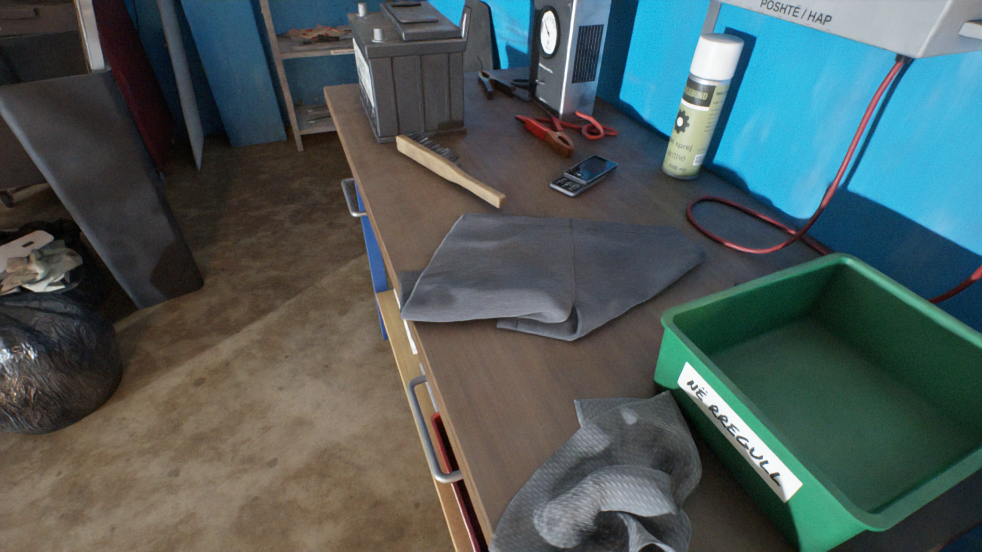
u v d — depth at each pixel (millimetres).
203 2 2269
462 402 461
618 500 352
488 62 1590
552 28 922
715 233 695
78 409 1327
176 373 1505
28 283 1435
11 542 1122
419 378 617
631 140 932
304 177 2473
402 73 825
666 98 916
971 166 515
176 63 2213
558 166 839
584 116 957
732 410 382
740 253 659
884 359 496
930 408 465
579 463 414
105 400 1400
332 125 2691
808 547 351
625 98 1030
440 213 713
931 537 378
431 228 683
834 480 407
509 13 1452
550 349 515
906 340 474
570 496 361
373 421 1396
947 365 447
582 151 888
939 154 539
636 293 565
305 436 1352
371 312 1737
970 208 524
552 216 716
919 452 430
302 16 2641
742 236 691
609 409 458
